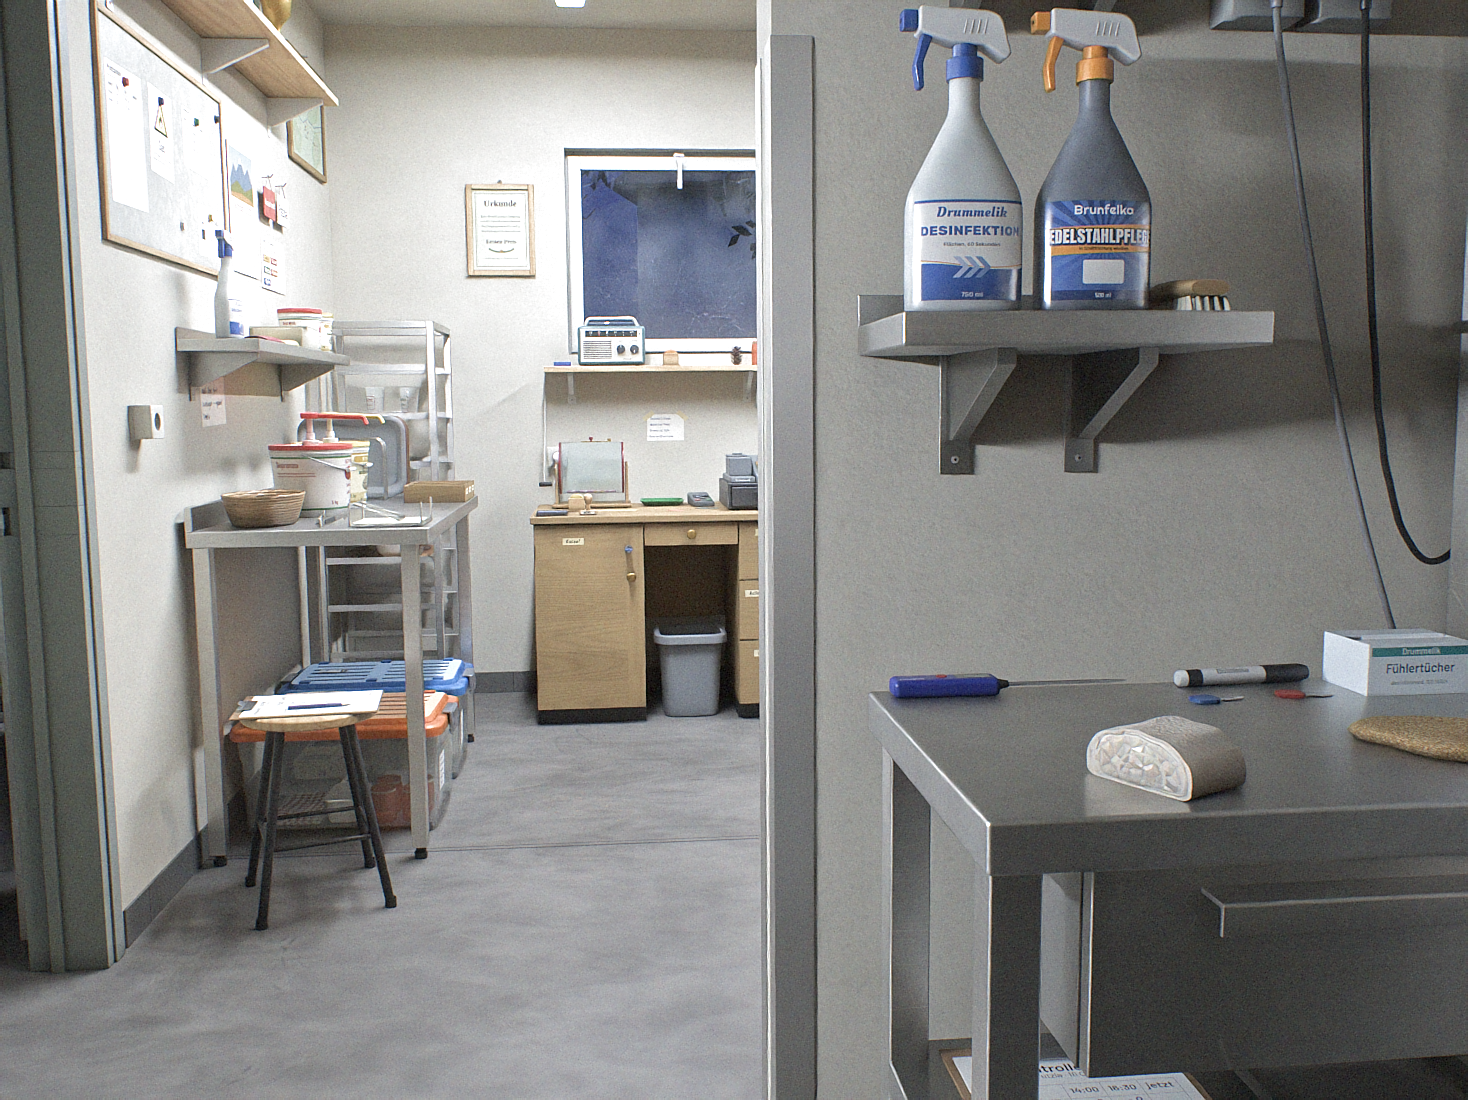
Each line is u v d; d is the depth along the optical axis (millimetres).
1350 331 1313
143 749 2828
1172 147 1276
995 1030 905
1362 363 1318
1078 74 1133
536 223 4935
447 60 4841
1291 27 1274
